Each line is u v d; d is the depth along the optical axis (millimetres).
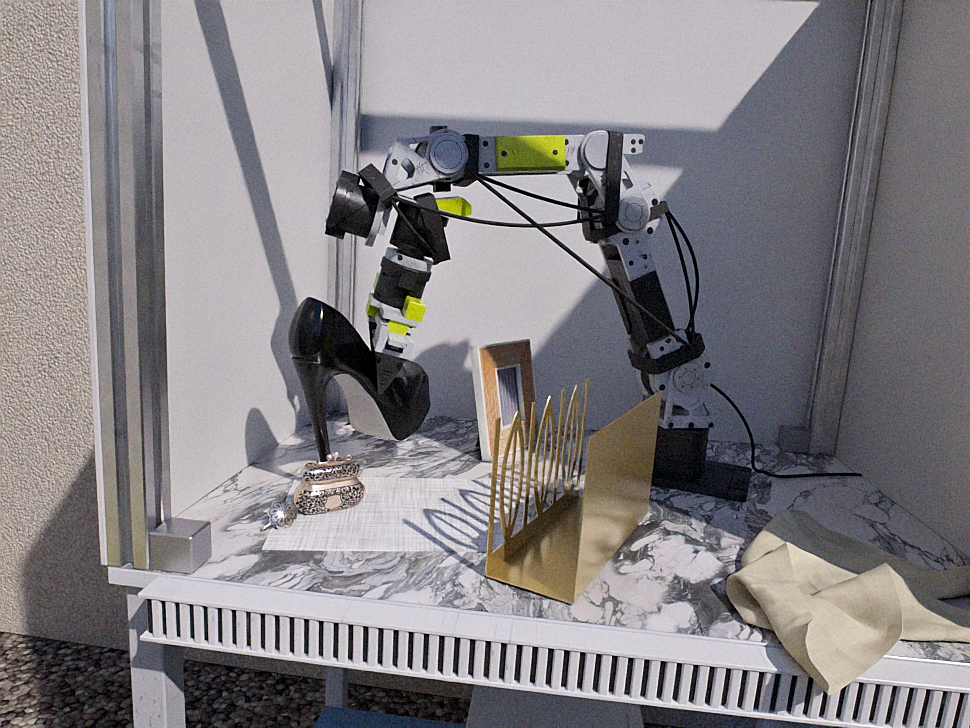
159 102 539
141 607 596
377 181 724
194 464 719
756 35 1001
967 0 783
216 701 1548
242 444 832
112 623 1698
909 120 902
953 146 794
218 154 716
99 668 1632
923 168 858
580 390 1125
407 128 1081
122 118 510
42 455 1637
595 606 567
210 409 745
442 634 522
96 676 1602
